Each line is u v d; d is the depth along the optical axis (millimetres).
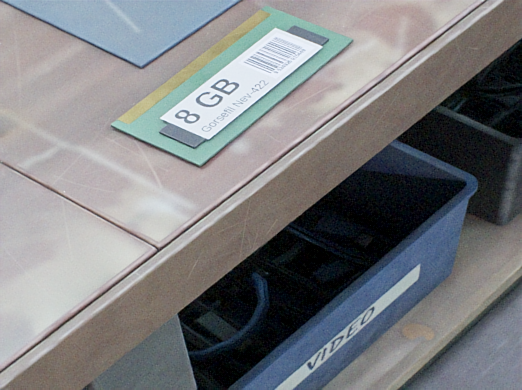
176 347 463
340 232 1012
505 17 415
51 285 341
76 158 370
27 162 370
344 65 389
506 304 1184
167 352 460
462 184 931
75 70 393
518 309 1179
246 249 379
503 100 1066
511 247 1048
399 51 392
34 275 344
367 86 383
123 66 393
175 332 455
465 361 1146
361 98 381
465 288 1025
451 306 1014
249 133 373
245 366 937
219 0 408
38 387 337
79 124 378
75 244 350
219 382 976
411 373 989
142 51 394
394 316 987
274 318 979
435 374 1139
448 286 1027
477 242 1053
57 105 384
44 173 367
